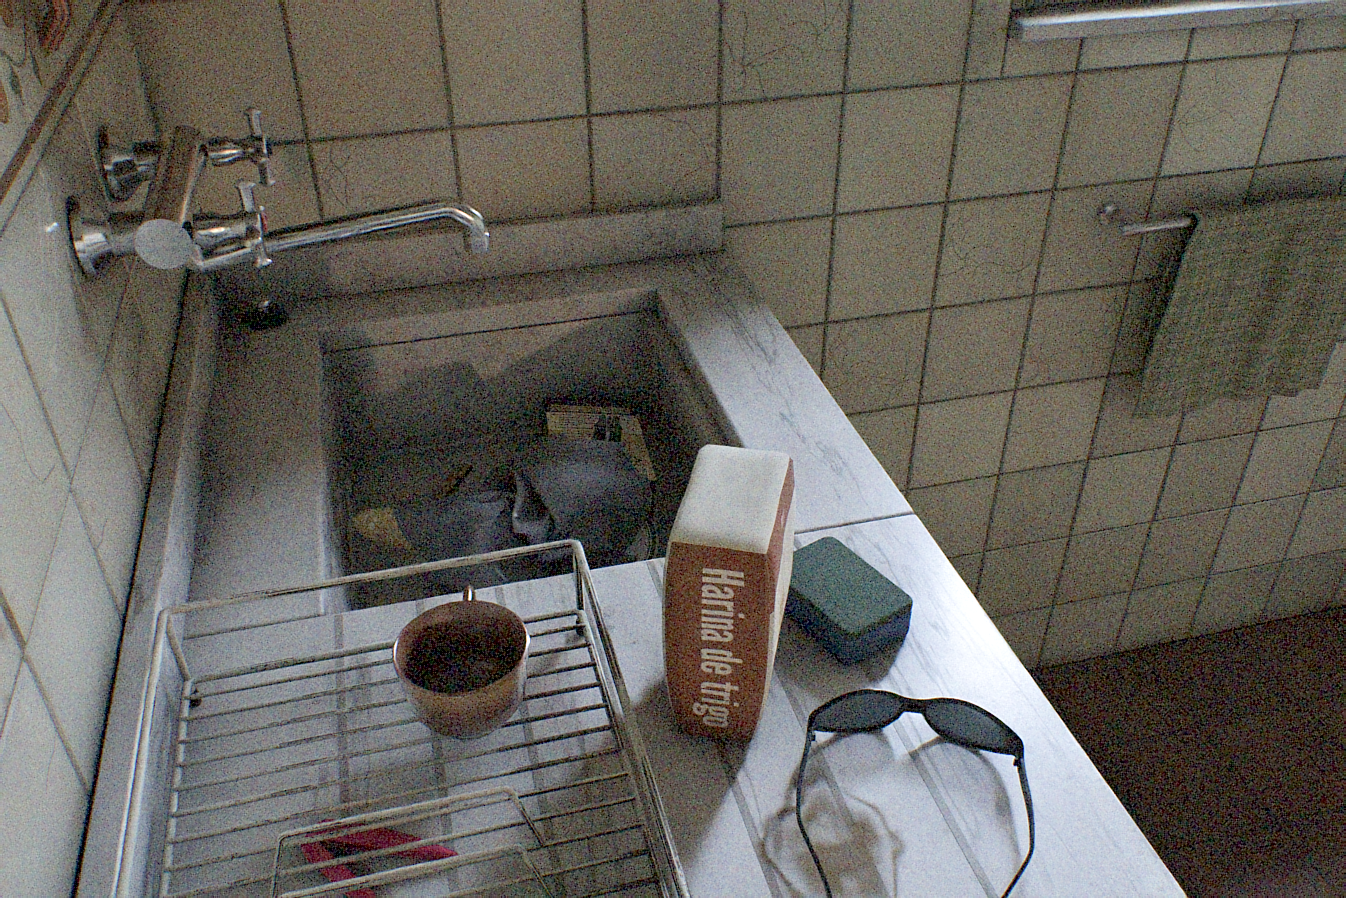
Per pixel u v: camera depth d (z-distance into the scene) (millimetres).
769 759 751
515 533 1122
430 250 1291
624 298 1306
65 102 833
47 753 603
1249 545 1987
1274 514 1958
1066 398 1689
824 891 670
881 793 728
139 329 955
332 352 1252
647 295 1311
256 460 1032
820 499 980
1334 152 1564
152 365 982
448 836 672
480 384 1320
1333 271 1582
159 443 948
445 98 1224
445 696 679
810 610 830
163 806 723
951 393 1627
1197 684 1997
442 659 756
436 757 753
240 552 926
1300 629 2108
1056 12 1357
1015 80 1382
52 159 779
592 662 787
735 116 1317
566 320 1303
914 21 1309
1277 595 2087
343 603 1035
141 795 624
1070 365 1654
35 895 558
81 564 708
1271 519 1963
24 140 722
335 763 750
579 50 1231
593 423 1271
